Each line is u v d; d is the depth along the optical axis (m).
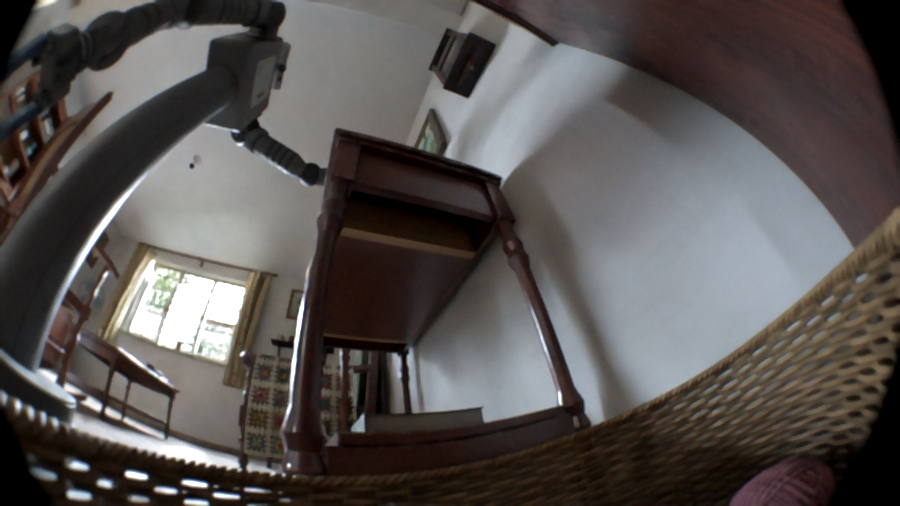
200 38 1.032
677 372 0.212
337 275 0.627
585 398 0.329
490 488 0.163
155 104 0.288
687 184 0.241
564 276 0.434
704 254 0.213
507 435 0.241
